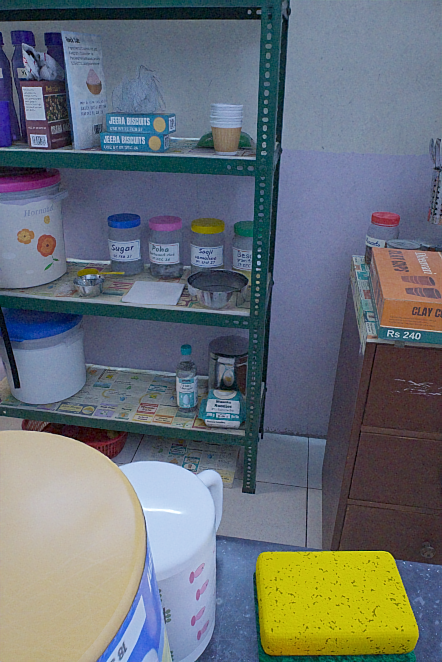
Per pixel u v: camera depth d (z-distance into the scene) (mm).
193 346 1753
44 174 1338
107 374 1776
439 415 998
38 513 144
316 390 1753
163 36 1323
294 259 1549
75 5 990
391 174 1390
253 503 1566
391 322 905
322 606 302
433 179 1075
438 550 1166
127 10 1244
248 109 1373
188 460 1700
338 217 1468
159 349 1781
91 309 1352
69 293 1385
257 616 321
